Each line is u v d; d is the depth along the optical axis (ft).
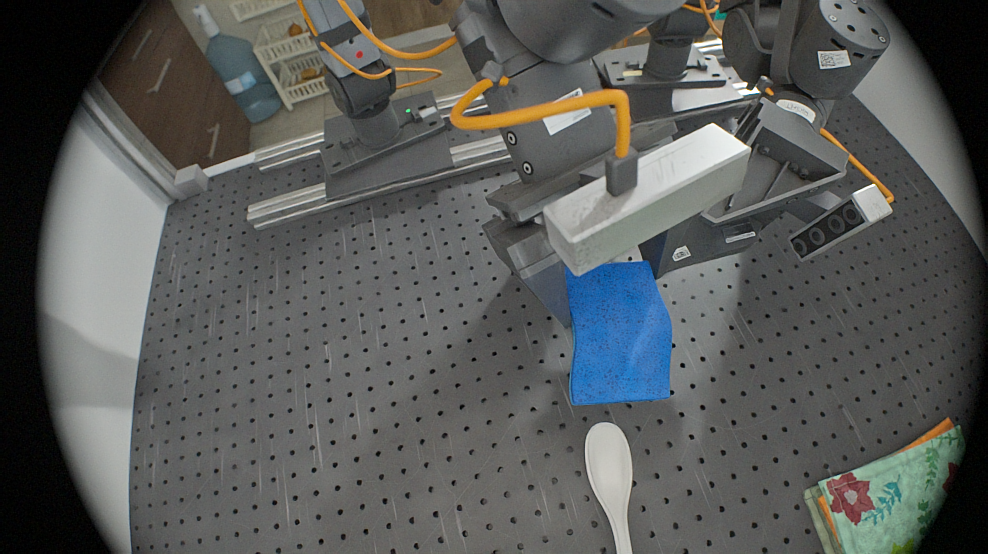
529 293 1.701
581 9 0.448
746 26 1.106
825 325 1.527
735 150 0.546
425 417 1.495
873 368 1.428
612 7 0.427
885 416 1.342
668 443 1.414
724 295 1.625
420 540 1.303
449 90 6.510
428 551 1.286
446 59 6.950
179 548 1.317
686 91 2.046
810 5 0.863
